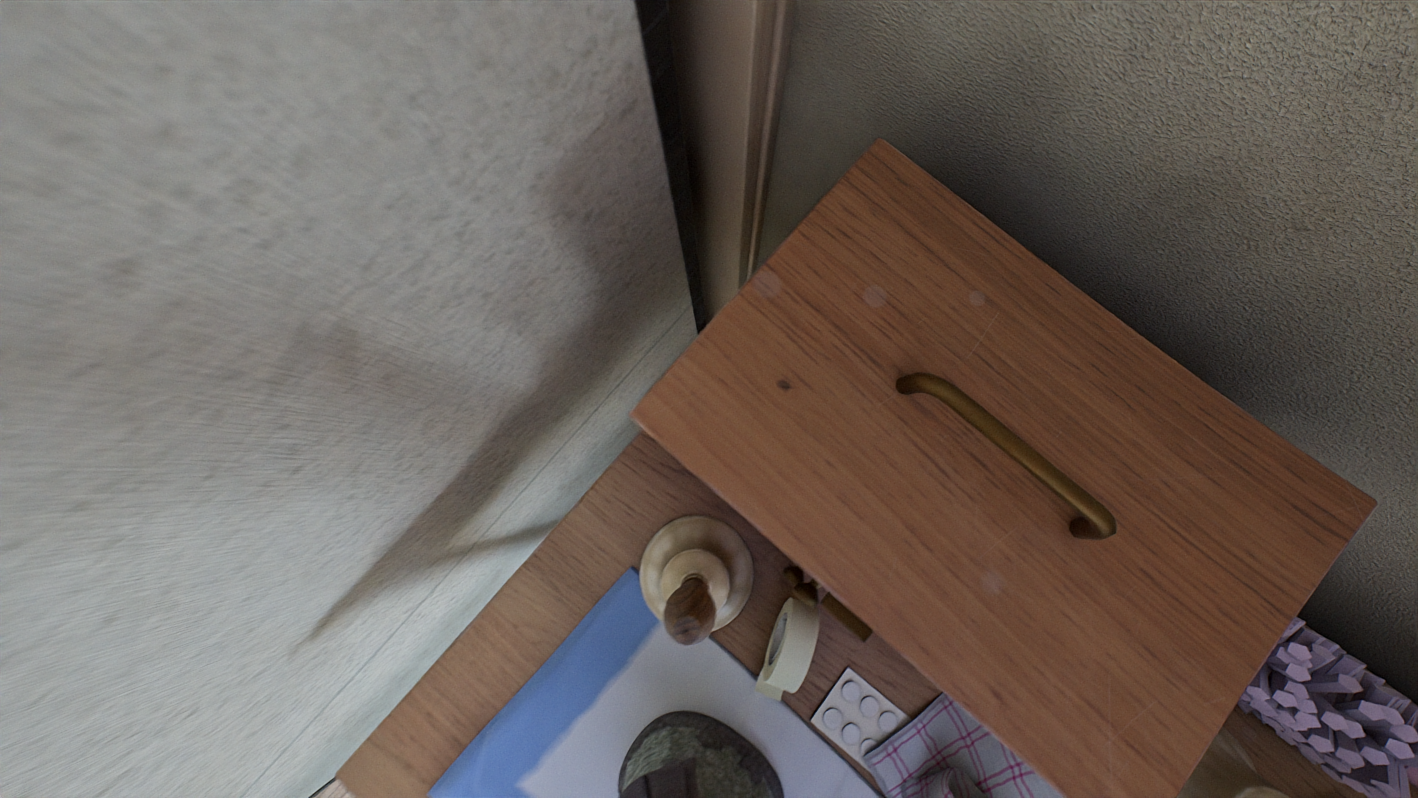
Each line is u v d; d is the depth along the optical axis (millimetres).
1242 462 219
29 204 129
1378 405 238
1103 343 227
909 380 211
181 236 154
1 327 141
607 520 394
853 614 223
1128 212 240
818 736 371
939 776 350
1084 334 228
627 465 400
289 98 151
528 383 410
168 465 203
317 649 434
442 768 367
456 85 188
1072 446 220
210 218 156
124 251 147
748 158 381
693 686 374
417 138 190
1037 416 222
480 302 288
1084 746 202
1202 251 231
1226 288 238
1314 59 165
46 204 131
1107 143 222
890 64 265
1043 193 263
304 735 567
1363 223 189
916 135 290
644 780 295
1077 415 222
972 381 224
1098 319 229
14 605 199
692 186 483
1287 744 375
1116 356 226
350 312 220
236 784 508
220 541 254
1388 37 154
